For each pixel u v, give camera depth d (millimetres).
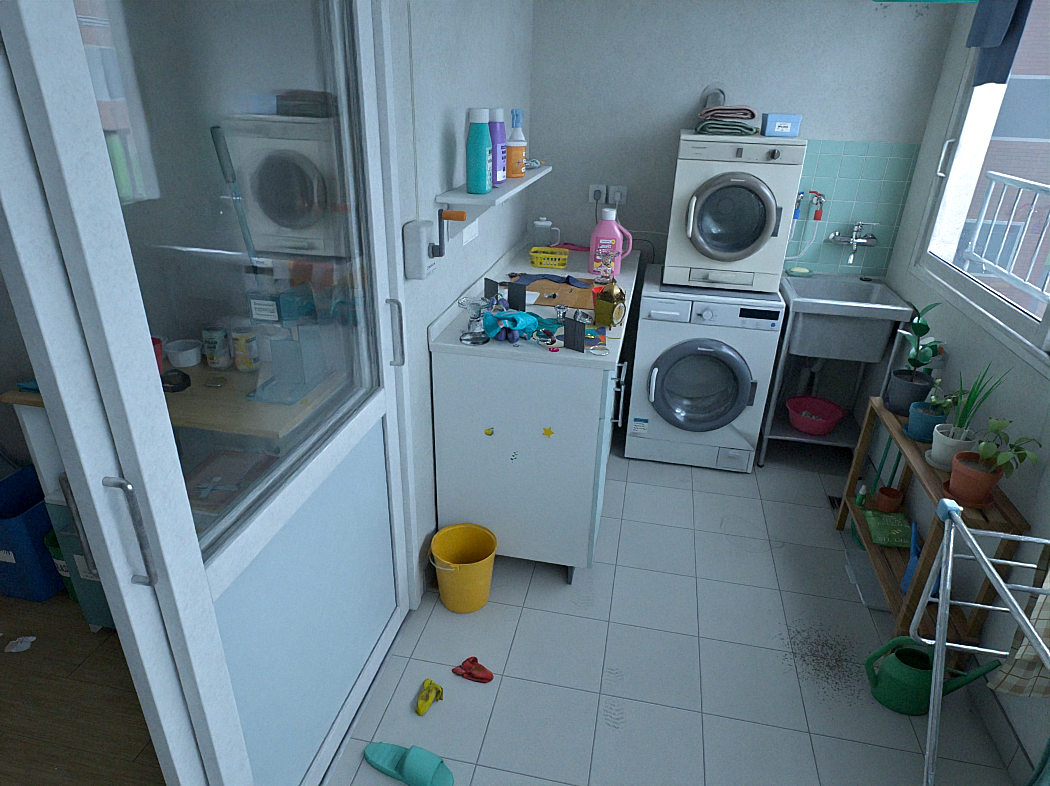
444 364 2097
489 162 2046
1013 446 1838
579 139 3187
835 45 2824
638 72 3016
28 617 2170
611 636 2173
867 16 2760
